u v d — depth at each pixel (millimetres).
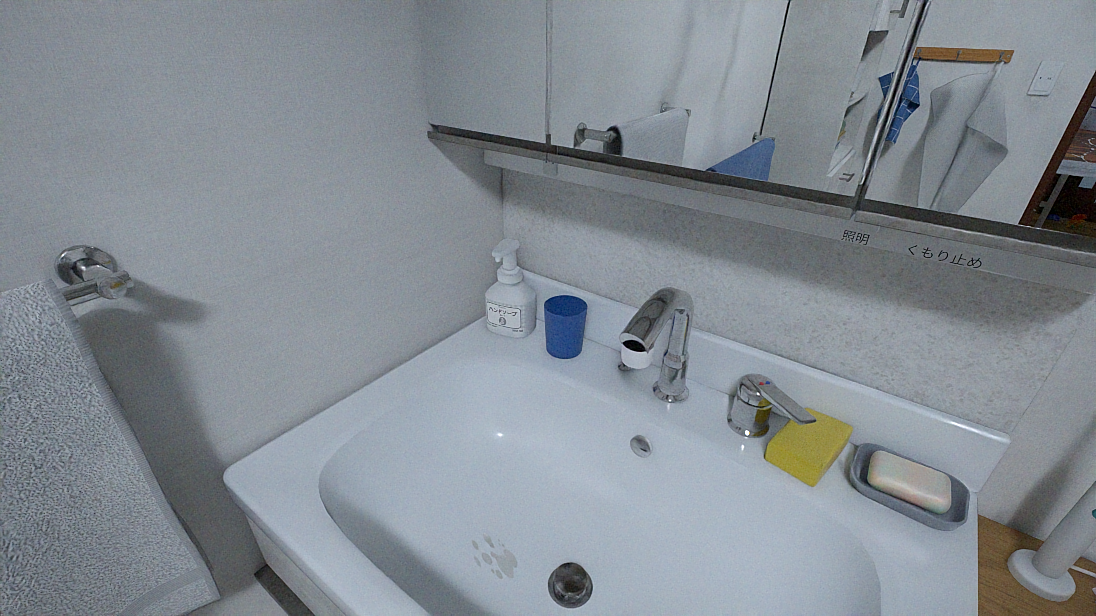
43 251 431
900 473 580
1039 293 508
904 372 612
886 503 573
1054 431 550
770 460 631
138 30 436
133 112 451
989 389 567
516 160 776
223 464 624
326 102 588
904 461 596
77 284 408
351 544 532
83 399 418
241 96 515
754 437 673
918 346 592
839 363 655
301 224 609
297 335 651
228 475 606
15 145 399
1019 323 527
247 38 504
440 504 749
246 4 494
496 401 844
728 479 654
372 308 736
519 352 838
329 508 607
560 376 784
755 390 647
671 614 623
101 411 431
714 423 697
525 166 770
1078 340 508
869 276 593
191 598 554
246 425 632
